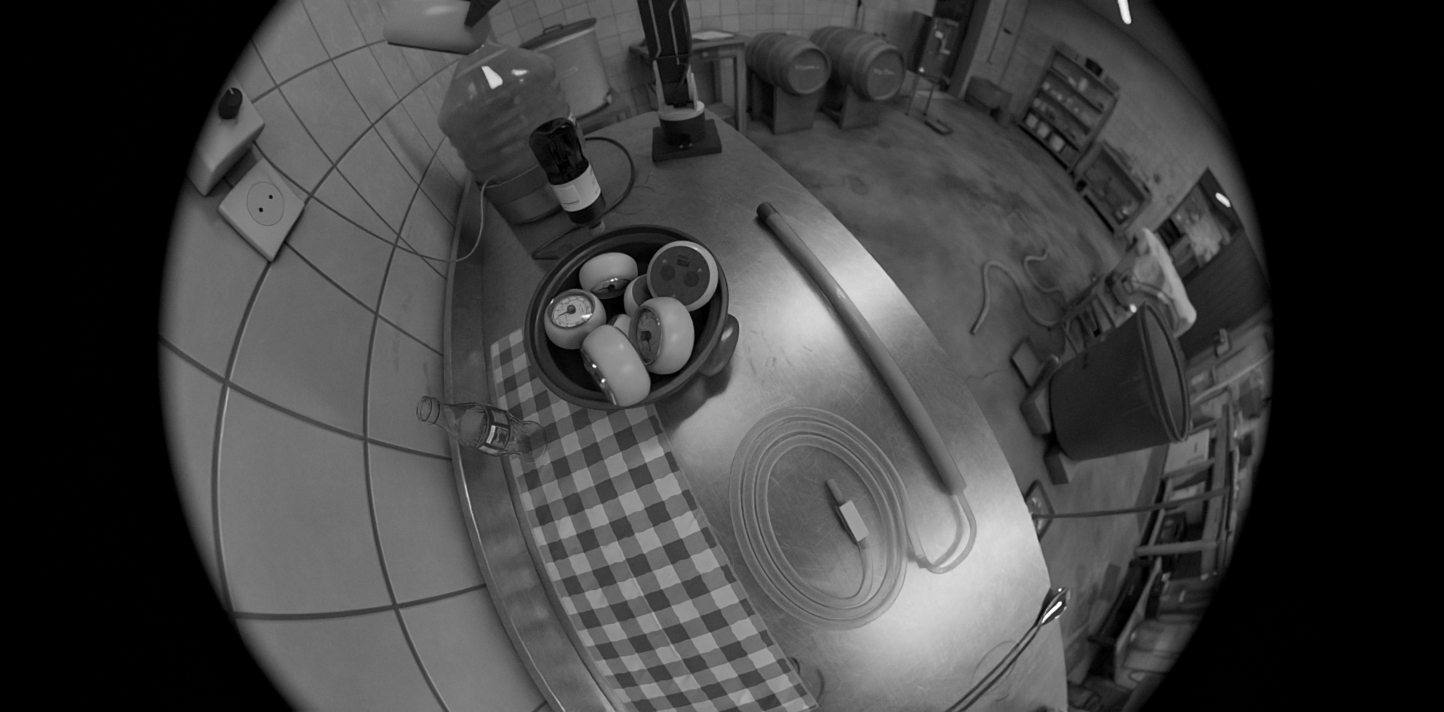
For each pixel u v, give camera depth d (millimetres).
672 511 300
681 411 346
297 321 96
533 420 349
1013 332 1235
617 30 1250
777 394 347
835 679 198
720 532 289
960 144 2051
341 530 86
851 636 223
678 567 274
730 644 232
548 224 499
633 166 541
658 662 223
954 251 1473
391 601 93
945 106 2494
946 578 234
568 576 269
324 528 71
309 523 59
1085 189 1749
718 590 261
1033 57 1544
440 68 385
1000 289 1351
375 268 216
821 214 459
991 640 174
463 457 259
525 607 212
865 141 1969
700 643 234
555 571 271
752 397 347
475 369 354
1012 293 1335
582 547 284
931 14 1456
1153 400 315
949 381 334
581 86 1135
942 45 1391
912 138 2029
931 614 217
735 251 434
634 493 309
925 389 333
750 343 374
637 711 188
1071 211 1718
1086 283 1336
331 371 131
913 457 302
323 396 116
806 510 292
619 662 222
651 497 307
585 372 354
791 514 291
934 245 1494
